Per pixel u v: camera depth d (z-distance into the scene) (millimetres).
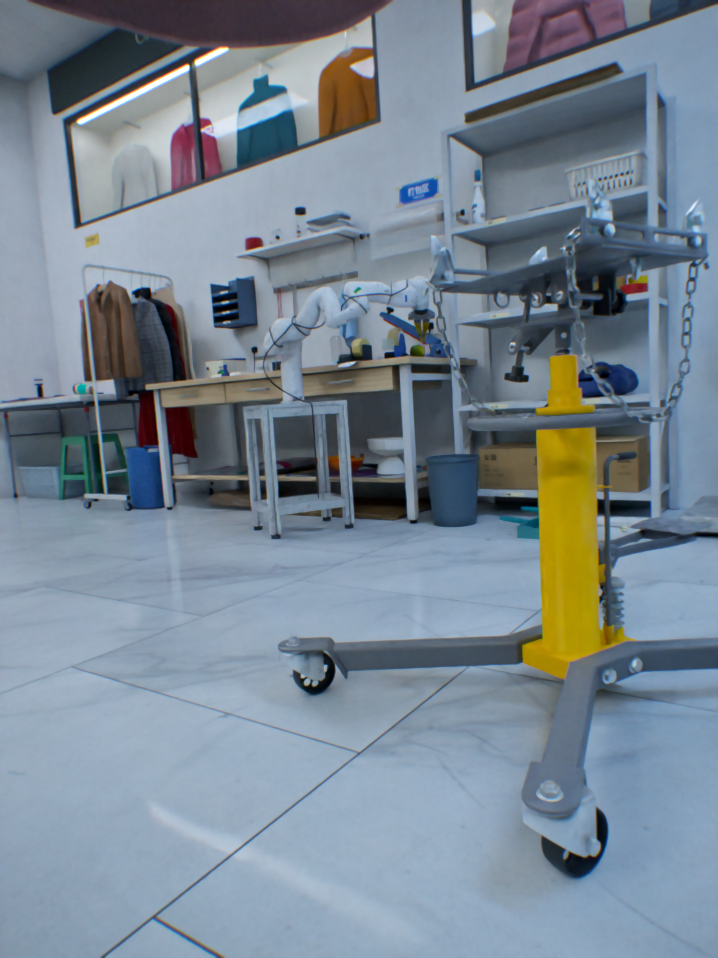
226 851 853
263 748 1108
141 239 4893
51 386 5655
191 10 547
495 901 739
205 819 923
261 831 892
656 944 669
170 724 1216
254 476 3131
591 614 1178
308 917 733
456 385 3153
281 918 734
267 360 4202
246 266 4352
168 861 840
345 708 1236
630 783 945
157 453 4145
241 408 4543
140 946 708
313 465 3933
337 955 680
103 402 4760
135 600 2067
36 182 5520
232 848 858
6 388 5348
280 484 4432
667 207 2883
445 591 1953
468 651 1247
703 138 2817
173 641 1666
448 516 2932
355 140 3769
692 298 2919
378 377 3065
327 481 3279
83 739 1179
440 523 2962
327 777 1009
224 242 4433
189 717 1239
